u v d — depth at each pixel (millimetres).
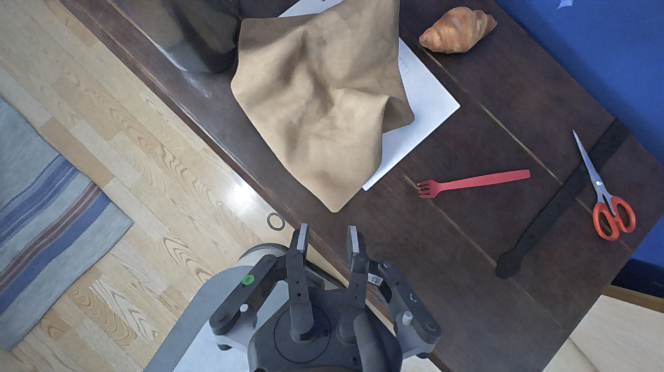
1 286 737
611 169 360
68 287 750
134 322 763
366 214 329
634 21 313
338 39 289
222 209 805
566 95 363
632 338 590
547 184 351
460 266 333
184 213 796
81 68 805
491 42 361
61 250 757
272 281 166
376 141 296
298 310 121
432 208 336
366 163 316
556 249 345
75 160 784
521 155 352
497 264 336
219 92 327
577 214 351
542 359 332
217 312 125
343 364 107
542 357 333
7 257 745
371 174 327
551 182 352
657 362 576
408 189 336
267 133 314
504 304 334
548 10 367
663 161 405
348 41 292
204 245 793
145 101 812
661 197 362
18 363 732
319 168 327
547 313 338
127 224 772
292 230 816
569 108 362
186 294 779
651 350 565
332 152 314
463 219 339
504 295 335
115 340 755
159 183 797
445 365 325
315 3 345
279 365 105
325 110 328
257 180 324
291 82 312
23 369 732
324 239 323
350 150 305
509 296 335
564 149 357
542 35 397
